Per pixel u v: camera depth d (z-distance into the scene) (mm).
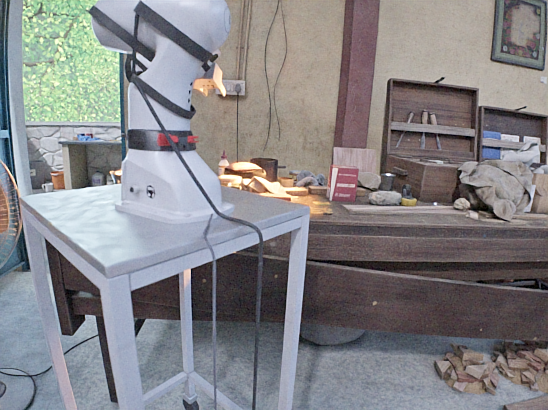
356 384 1410
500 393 1324
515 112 1897
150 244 402
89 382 1307
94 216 501
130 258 358
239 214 557
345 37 1915
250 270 1015
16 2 1869
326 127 2064
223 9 498
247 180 1418
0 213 973
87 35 7155
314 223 1052
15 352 1411
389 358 1588
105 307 357
